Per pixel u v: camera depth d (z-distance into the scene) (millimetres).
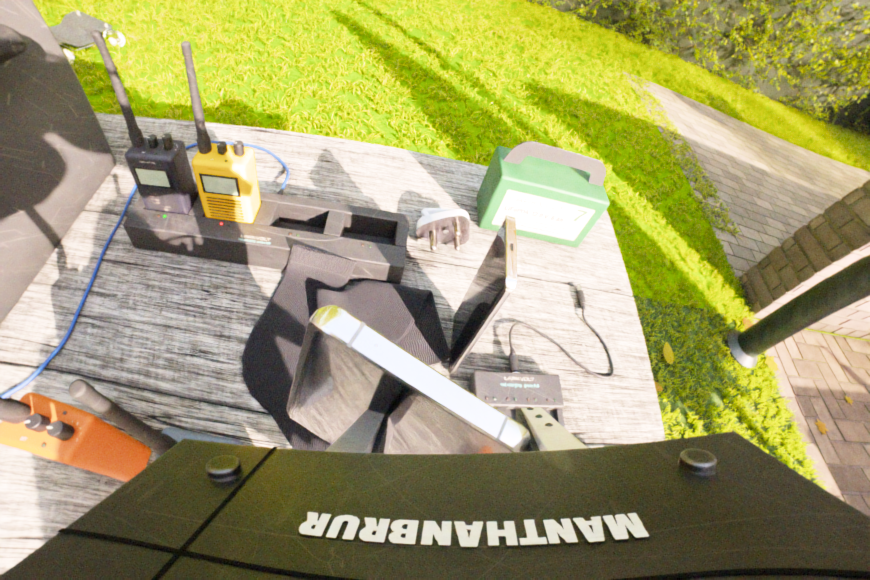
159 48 1900
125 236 411
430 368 110
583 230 524
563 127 2256
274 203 433
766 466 53
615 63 3176
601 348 470
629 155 2274
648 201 2009
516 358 421
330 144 568
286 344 386
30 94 314
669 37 3839
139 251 405
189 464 61
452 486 58
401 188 545
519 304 479
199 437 228
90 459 218
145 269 395
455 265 494
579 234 531
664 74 3413
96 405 139
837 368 1698
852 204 1317
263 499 53
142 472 57
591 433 405
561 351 455
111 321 355
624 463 60
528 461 64
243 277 419
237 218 407
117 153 478
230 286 410
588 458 63
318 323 106
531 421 125
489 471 62
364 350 106
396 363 107
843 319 1719
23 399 209
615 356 468
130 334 353
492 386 392
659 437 418
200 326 378
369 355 105
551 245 547
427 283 467
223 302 398
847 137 4237
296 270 426
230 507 50
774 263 1632
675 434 1270
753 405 1435
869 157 3967
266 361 372
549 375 412
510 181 463
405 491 57
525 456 66
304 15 2439
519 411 138
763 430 1375
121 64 1753
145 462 291
